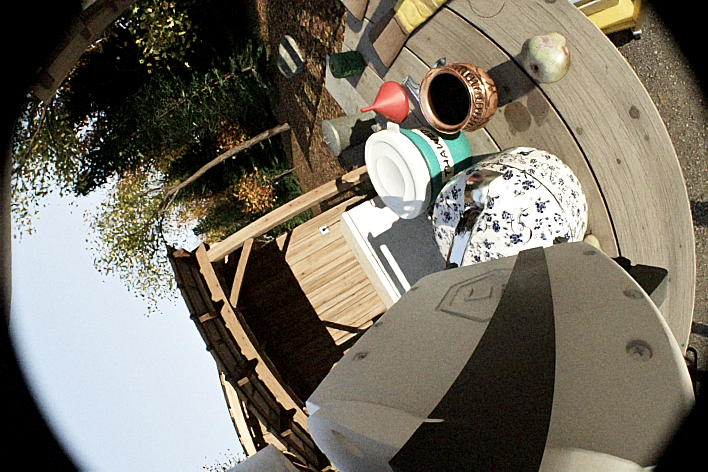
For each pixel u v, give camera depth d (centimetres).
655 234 10.0
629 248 15.1
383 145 38.5
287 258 233.6
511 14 14.1
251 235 129.9
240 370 113.7
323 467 88.0
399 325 6.3
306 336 221.2
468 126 27.9
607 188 16.7
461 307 5.8
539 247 7.2
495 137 33.0
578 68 11.9
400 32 32.0
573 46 10.3
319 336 224.1
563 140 20.7
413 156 33.1
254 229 131.0
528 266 5.4
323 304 232.7
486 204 20.3
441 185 39.8
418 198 37.3
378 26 34.9
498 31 18.1
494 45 20.7
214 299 116.3
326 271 240.9
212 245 192.3
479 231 23.8
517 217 18.0
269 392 110.3
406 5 25.3
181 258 106.7
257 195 1095.3
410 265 187.7
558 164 19.5
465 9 19.1
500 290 5.5
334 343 224.1
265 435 176.4
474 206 21.5
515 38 16.8
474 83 22.0
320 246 245.2
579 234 17.1
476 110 24.4
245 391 95.1
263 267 227.4
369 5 33.0
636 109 7.3
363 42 45.5
